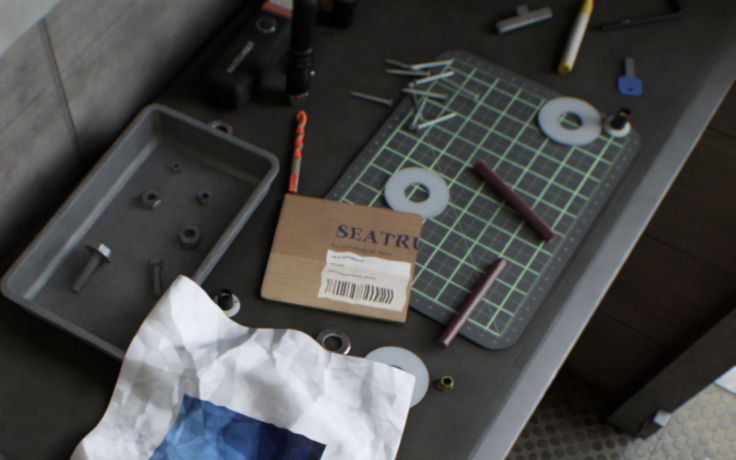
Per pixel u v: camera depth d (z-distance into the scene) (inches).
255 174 26.93
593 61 29.17
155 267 25.41
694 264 49.21
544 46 29.51
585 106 28.03
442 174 27.13
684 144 29.79
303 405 22.89
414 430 23.59
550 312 25.25
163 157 27.64
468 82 28.73
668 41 29.48
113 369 24.61
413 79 29.01
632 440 63.26
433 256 25.83
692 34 29.59
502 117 28.05
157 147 27.82
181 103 28.80
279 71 29.31
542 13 29.74
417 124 27.67
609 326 58.32
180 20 28.83
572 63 28.84
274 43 28.34
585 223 26.21
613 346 59.83
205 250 26.08
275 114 28.50
